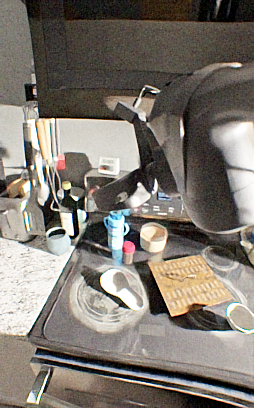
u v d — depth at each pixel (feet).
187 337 1.410
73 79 1.146
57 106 1.230
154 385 1.284
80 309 1.602
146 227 2.573
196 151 0.505
